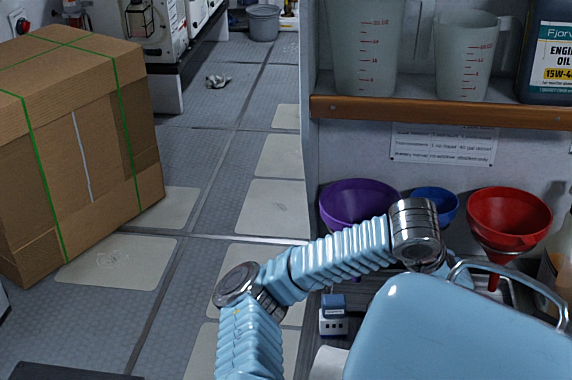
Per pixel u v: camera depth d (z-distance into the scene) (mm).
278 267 907
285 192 3215
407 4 967
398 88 977
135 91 2815
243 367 745
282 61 4718
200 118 3948
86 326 2442
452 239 1209
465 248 1217
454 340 453
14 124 2320
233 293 904
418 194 1132
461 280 911
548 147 1069
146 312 2505
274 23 5016
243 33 5274
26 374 2231
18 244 2519
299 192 3212
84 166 2688
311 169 1020
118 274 2702
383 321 486
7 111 2277
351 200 1161
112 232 2962
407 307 478
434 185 1146
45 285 2649
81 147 2639
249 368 738
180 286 2634
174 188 3270
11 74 2519
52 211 2604
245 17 5614
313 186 1067
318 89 980
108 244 2882
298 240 2881
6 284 2657
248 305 863
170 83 3884
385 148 1118
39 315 2495
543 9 834
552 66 876
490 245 1039
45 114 2427
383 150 1121
